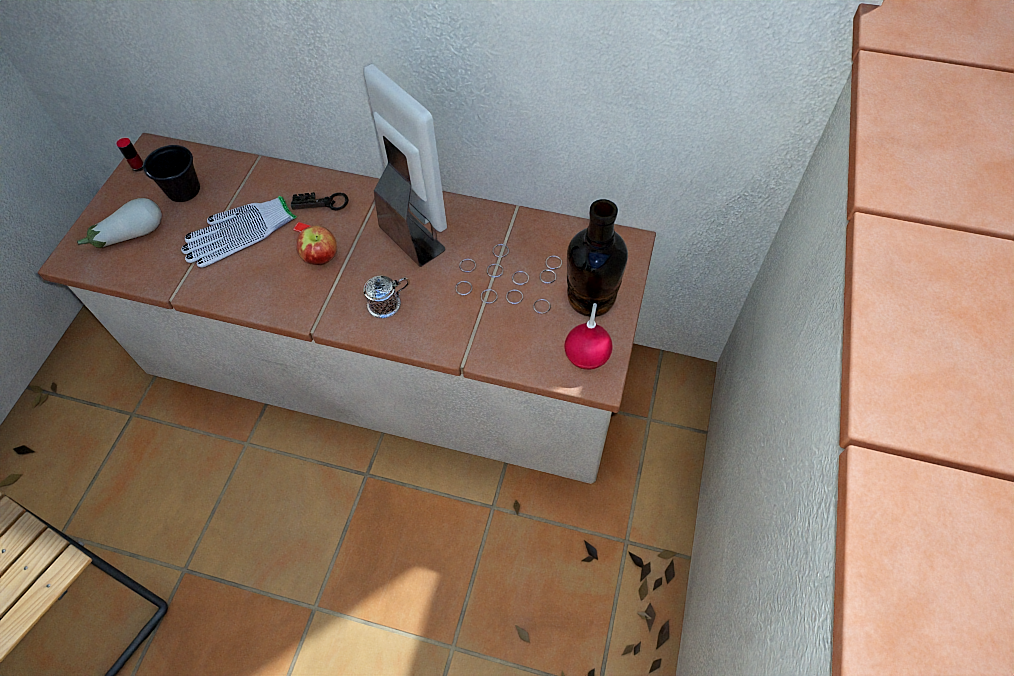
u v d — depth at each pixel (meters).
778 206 1.442
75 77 1.672
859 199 0.869
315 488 1.780
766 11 1.117
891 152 0.909
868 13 1.057
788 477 1.004
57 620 1.624
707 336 1.869
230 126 1.675
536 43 1.271
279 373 1.709
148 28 1.484
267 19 1.385
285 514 1.746
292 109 1.574
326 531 1.724
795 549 0.902
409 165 1.354
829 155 1.185
